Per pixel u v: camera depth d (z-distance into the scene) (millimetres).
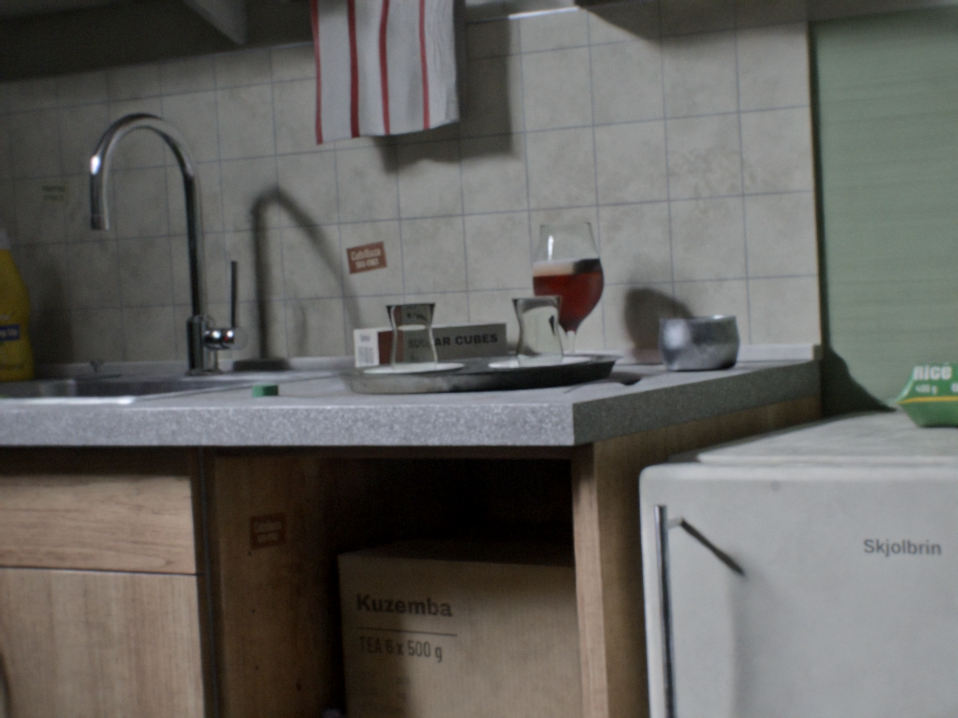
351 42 2685
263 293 2870
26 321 3020
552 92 2605
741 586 1882
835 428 2183
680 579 1914
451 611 2250
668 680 1879
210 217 2910
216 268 2911
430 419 2009
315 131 2722
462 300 2697
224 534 2244
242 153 2873
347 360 2775
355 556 2324
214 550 2242
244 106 2865
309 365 2810
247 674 2272
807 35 2424
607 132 2567
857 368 2423
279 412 2107
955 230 2349
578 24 2578
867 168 2400
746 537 1876
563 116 2598
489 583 2216
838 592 1832
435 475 2602
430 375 2159
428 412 2010
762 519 1866
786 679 1864
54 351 3086
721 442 2199
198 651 2238
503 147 2648
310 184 2814
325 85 2707
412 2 2636
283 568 2331
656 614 1930
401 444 2029
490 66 2650
